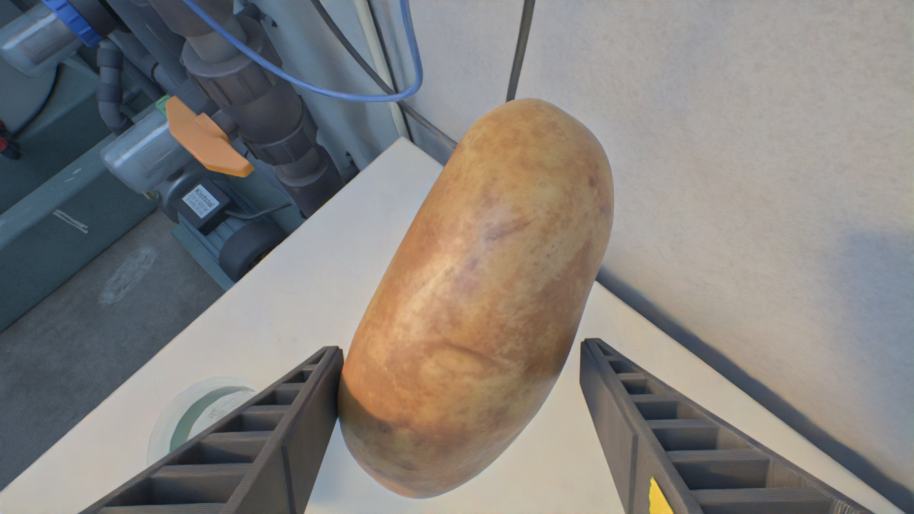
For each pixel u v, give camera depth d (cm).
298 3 36.7
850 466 31.1
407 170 36.9
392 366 11.0
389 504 28.2
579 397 29.5
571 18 20.8
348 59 37.6
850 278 20.3
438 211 11.2
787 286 23.2
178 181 113.9
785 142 17.9
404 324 10.9
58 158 137.6
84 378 123.7
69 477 30.4
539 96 26.2
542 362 11.2
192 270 132.8
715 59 17.5
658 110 21.0
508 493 27.9
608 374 11.6
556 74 24.0
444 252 10.7
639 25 18.7
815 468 27.1
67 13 50.5
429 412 10.9
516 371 10.9
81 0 50.7
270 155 38.9
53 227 123.2
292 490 9.8
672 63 18.8
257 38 32.6
